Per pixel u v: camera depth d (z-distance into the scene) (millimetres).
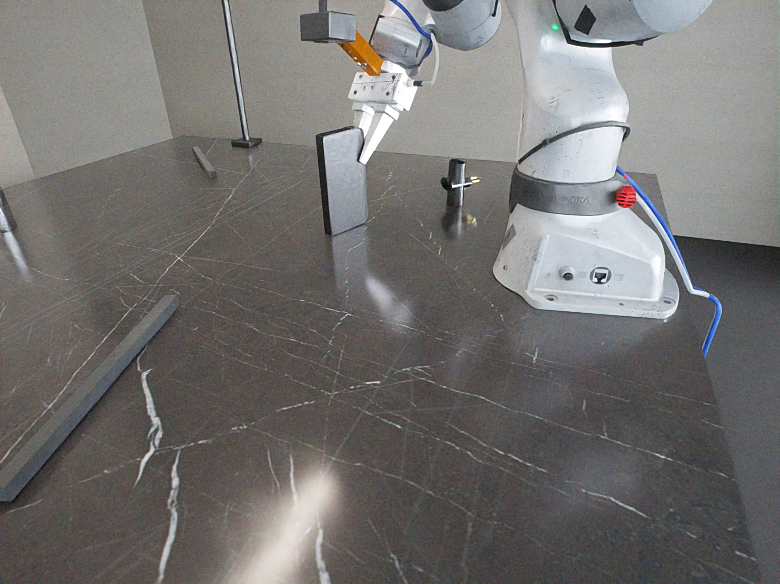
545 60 525
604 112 503
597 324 549
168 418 432
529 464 381
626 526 335
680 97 2278
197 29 2211
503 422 421
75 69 2011
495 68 1848
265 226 819
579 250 560
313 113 2200
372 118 756
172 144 1353
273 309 588
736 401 1487
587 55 533
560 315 566
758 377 1582
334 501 355
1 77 1764
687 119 2308
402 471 378
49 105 1938
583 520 339
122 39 2187
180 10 2197
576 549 321
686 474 371
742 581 301
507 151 1974
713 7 2087
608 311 564
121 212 889
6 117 1128
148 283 651
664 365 484
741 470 1266
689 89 2251
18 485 365
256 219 847
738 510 344
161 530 338
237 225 825
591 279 574
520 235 594
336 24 641
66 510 353
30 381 479
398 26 679
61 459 393
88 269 690
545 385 461
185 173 1102
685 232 2541
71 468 385
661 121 2349
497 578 305
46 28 1879
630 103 2360
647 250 553
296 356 507
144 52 2305
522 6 525
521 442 401
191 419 430
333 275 662
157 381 476
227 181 1044
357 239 765
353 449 397
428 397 450
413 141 2095
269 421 426
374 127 750
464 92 1928
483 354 504
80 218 866
